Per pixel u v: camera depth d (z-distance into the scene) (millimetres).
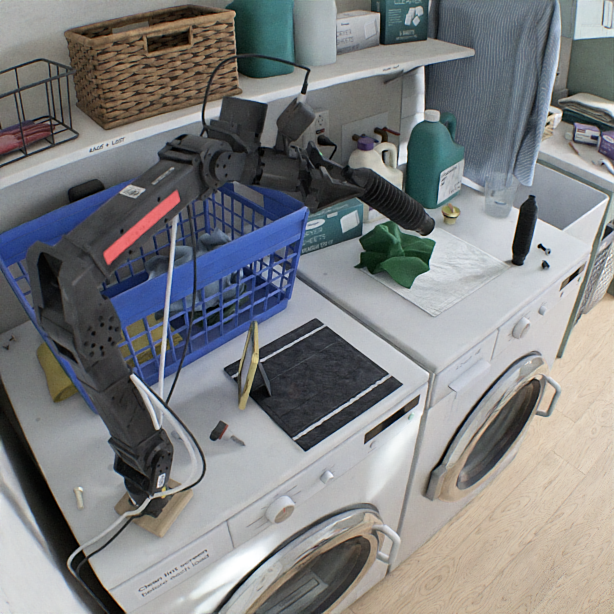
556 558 1634
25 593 409
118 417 647
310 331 1135
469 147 1749
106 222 559
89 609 760
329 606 1279
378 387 1007
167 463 747
